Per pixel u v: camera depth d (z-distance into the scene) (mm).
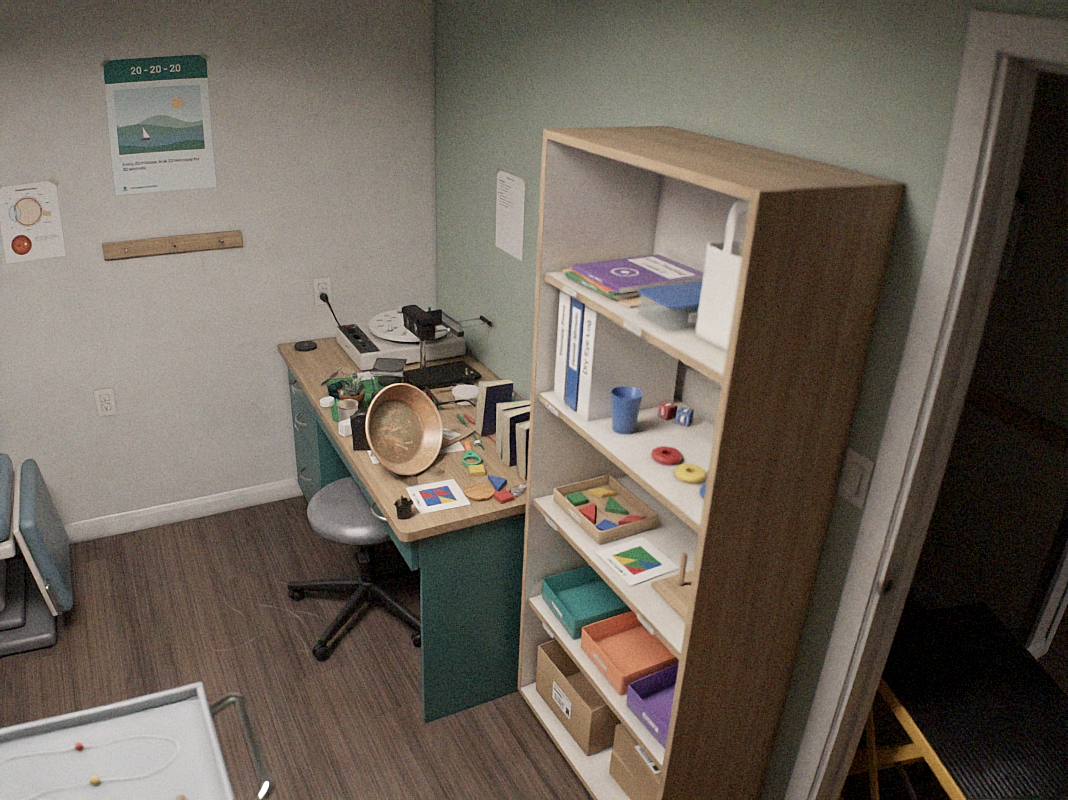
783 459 1636
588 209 2029
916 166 1459
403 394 2562
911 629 2132
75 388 3108
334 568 3281
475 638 2548
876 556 1685
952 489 3031
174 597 3071
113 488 3335
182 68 2845
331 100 3141
